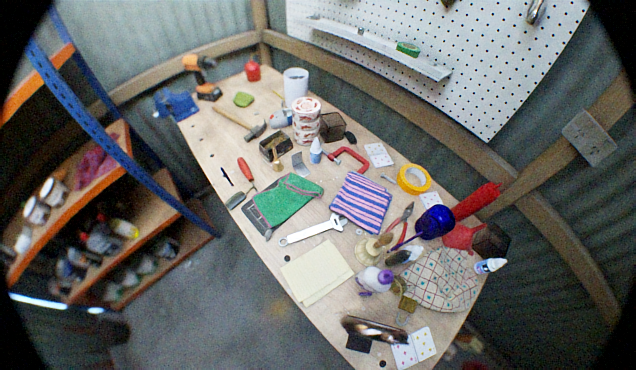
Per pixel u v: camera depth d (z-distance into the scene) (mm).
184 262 1236
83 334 674
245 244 1345
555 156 290
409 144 737
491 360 911
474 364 839
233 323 1064
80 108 324
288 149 659
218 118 757
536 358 604
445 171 673
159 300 1073
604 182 228
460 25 298
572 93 229
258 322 1083
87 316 811
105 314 927
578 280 348
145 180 649
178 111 741
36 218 330
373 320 410
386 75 528
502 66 285
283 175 615
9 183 314
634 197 149
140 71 661
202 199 1509
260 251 486
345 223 524
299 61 935
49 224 378
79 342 601
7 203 304
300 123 598
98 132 407
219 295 1147
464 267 472
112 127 641
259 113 778
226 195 567
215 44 800
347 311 420
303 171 624
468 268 476
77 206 454
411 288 447
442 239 520
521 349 704
